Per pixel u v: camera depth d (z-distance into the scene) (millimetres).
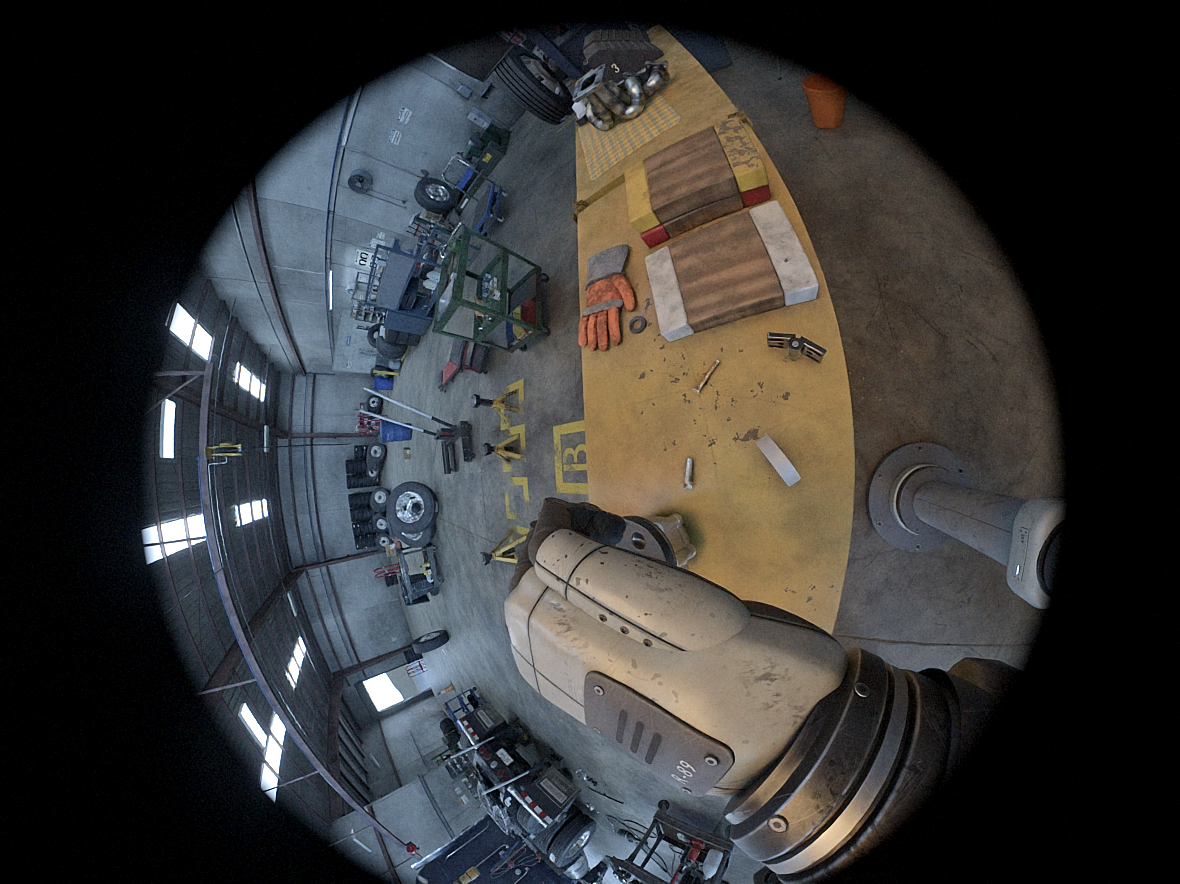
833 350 251
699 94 233
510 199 2403
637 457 467
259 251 2492
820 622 278
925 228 393
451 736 10680
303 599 10034
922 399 606
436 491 4339
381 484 14290
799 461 299
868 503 767
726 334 343
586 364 528
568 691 61
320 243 3639
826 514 278
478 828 2499
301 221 2657
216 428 4063
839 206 617
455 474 3538
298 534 10479
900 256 522
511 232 2356
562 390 1907
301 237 3088
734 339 337
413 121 1793
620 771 1886
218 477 4231
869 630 757
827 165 560
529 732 3221
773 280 255
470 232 1260
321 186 2145
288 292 4607
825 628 273
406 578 4085
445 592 4854
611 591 58
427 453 4630
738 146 195
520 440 2313
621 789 1913
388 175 2781
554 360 1945
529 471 2254
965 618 454
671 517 373
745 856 891
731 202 270
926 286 487
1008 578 156
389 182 2971
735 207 279
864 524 805
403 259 2579
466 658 4748
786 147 642
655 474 446
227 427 4781
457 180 3602
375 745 9775
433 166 3015
